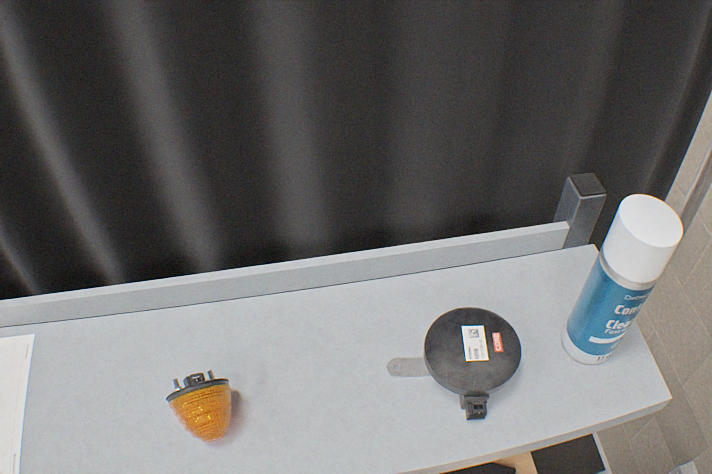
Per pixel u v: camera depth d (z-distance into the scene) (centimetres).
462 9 57.2
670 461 136.7
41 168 67.8
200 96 60.8
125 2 51.8
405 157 77.3
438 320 55.7
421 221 83.9
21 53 49.8
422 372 56.1
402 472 49.0
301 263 61.3
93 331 59.4
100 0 53.2
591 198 61.4
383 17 62.8
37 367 55.6
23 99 58.5
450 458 49.8
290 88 63.5
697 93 78.8
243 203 77.5
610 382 54.5
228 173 71.6
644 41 68.2
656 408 53.7
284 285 62.7
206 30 56.8
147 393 54.3
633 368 55.5
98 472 47.7
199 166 66.9
